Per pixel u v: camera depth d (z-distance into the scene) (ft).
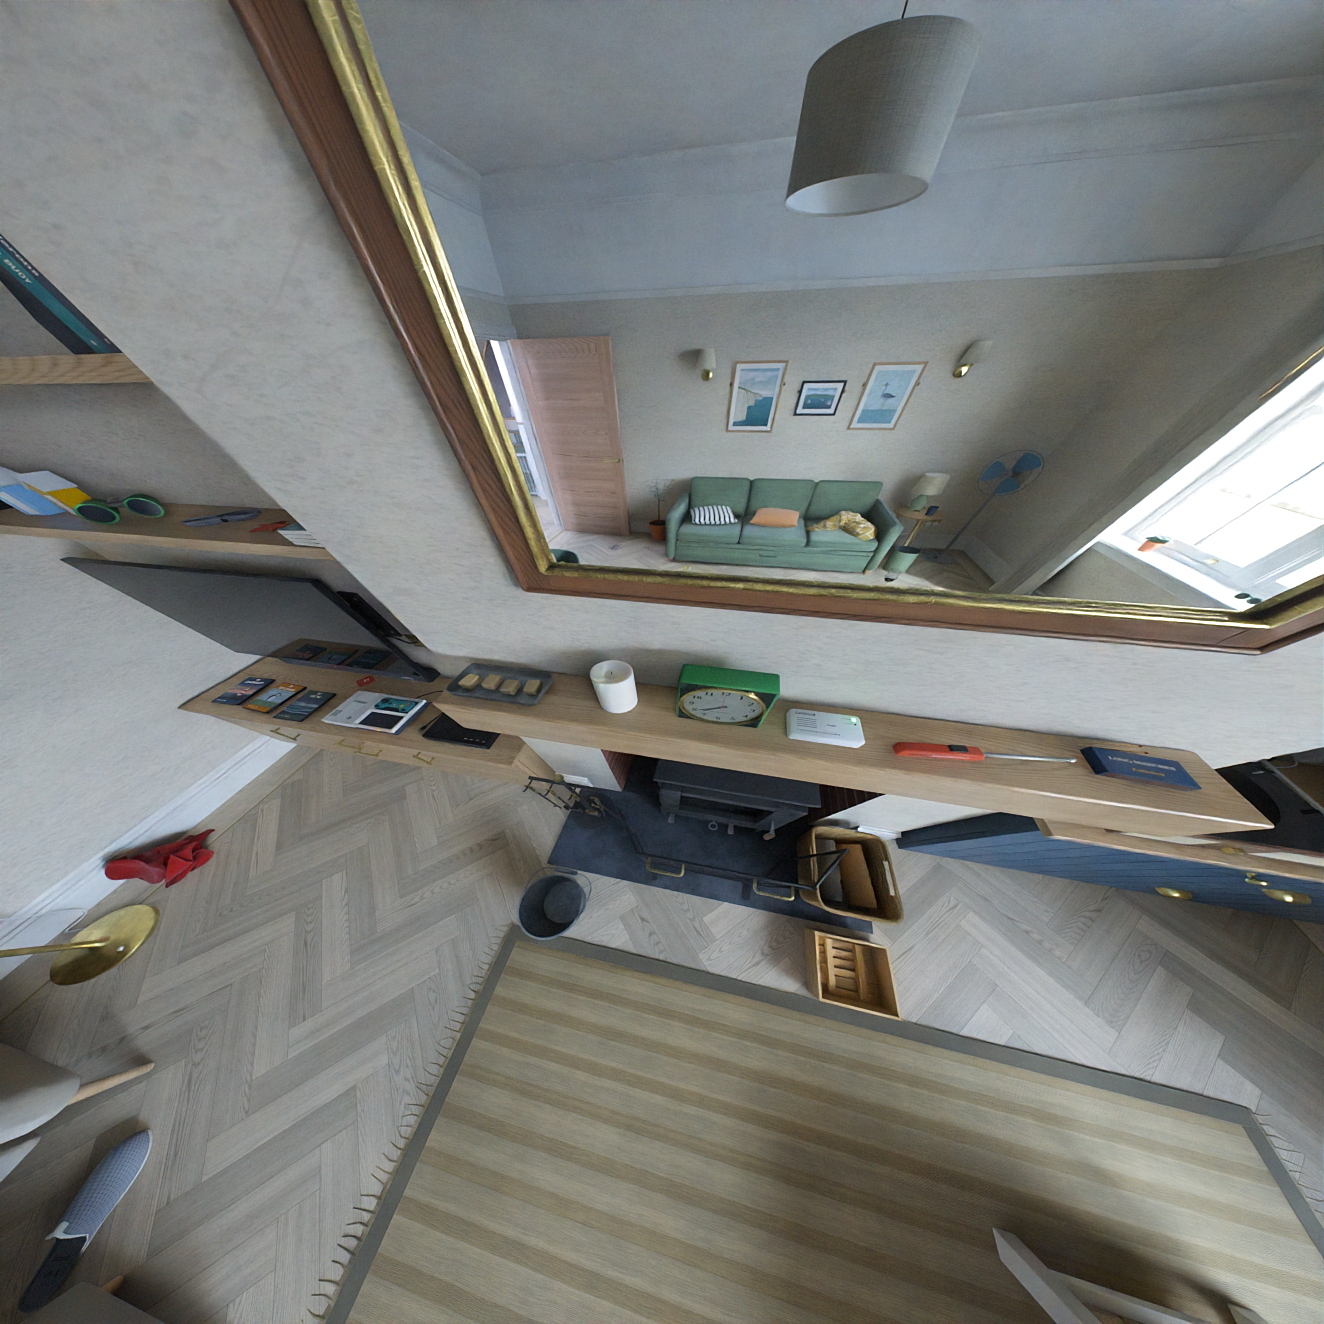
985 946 4.013
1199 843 2.530
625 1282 2.562
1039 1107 3.134
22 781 3.836
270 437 1.204
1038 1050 3.403
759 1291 2.530
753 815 4.002
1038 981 3.780
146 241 0.816
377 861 4.814
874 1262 2.605
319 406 1.079
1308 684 1.303
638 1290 2.539
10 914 3.931
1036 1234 2.679
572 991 3.766
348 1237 2.716
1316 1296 2.486
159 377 1.092
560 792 5.557
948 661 1.553
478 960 3.988
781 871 4.615
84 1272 2.631
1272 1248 2.622
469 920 4.280
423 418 1.053
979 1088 3.221
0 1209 2.836
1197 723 1.607
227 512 2.791
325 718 4.411
